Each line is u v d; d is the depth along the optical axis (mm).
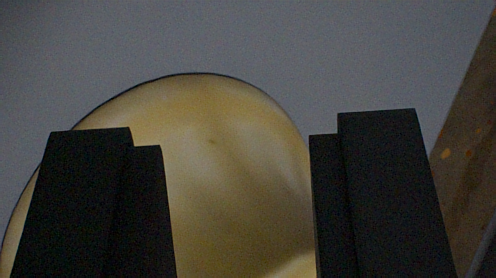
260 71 304
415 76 333
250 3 295
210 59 294
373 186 80
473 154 1495
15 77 268
